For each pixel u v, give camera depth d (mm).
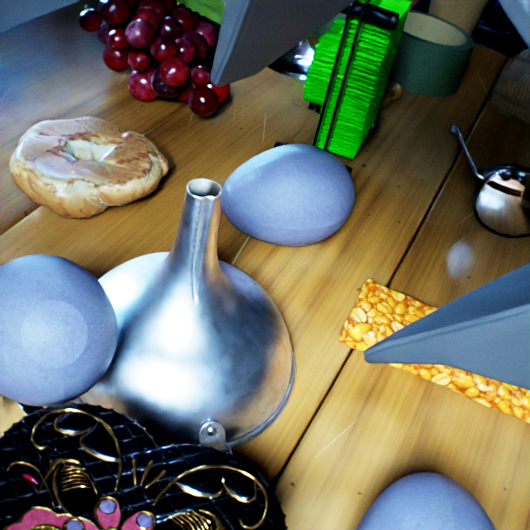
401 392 331
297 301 368
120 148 396
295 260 393
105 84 510
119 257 367
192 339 277
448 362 114
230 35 133
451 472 299
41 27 573
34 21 581
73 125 407
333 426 308
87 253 364
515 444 318
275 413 303
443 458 304
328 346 346
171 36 477
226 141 478
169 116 495
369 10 387
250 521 205
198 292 277
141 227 390
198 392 273
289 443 297
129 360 274
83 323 232
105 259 364
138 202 407
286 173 362
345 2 141
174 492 208
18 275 234
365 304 353
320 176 364
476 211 447
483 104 628
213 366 277
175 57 448
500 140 569
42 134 394
